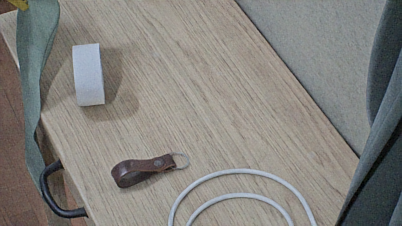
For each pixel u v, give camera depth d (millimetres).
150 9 1510
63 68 1421
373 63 861
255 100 1367
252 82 1392
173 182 1266
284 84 1388
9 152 2409
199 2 1519
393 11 806
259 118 1343
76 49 1326
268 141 1313
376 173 900
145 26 1482
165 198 1248
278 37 1454
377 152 859
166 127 1335
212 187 1259
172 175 1275
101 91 1319
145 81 1398
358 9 1196
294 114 1347
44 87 1394
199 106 1361
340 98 1325
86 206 1244
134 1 1524
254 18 1517
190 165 1286
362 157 897
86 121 1345
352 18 1219
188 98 1373
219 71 1410
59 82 1401
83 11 1510
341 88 1312
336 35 1275
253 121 1339
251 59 1426
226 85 1389
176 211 1233
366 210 930
